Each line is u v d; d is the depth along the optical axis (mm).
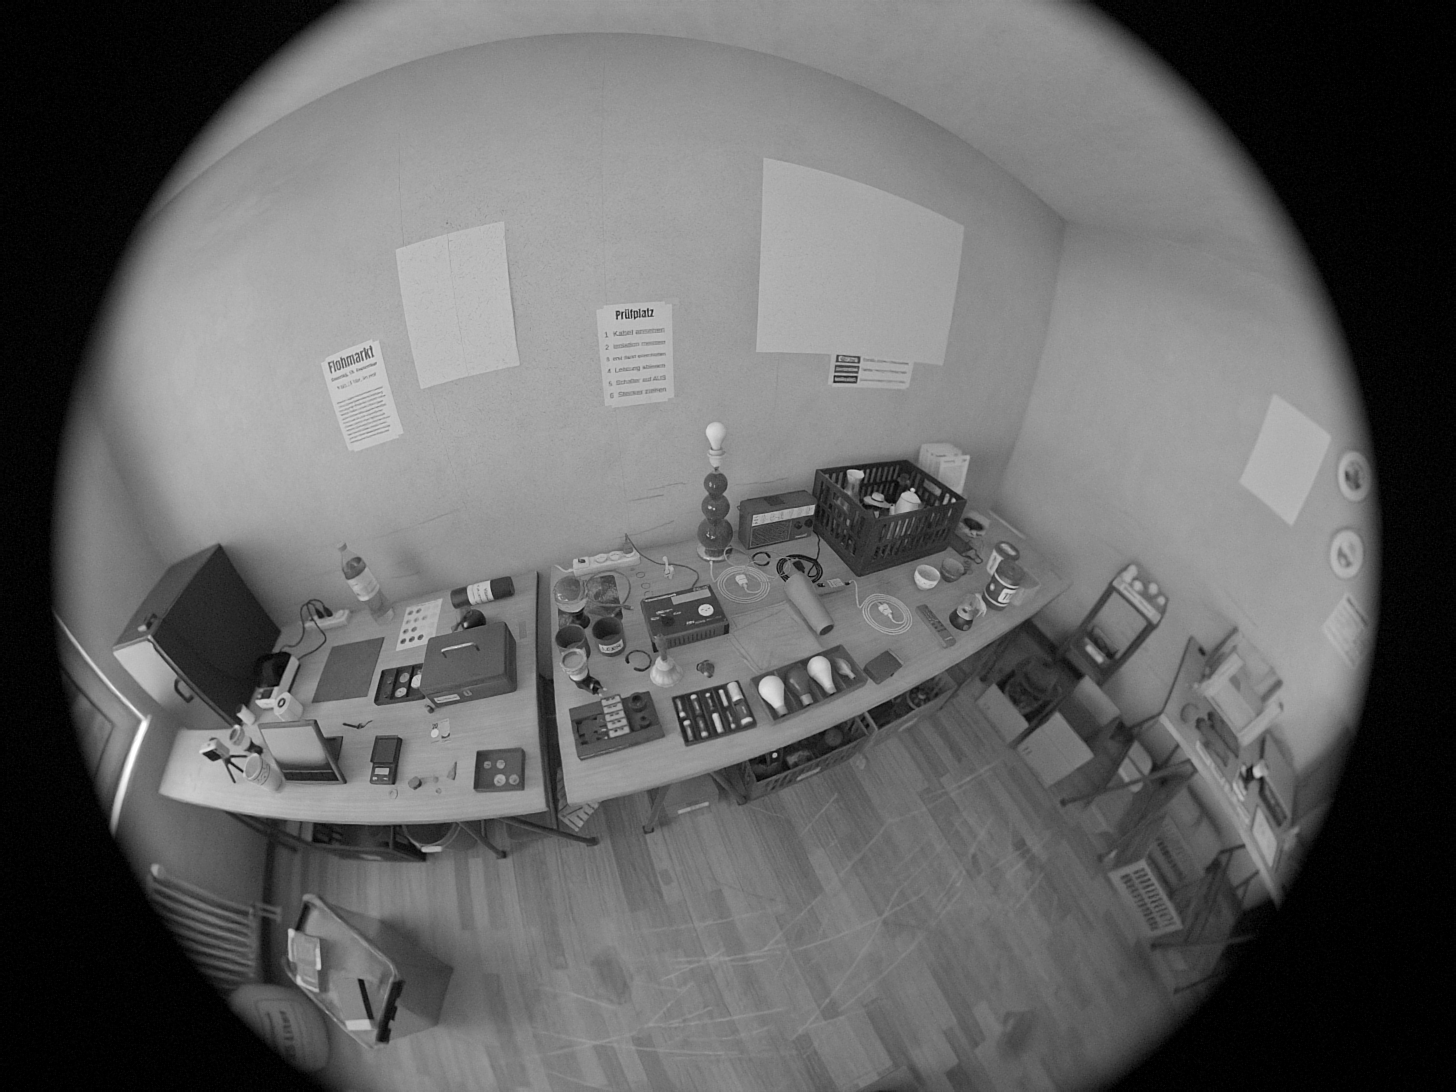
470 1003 508
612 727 759
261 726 443
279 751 461
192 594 427
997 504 2061
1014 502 1929
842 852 1094
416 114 319
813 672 874
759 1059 479
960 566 1181
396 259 554
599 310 856
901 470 1471
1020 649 1806
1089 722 1172
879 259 971
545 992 624
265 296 390
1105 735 995
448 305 690
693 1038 549
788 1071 431
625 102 502
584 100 468
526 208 619
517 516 1128
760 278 929
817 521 1391
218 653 503
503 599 1100
